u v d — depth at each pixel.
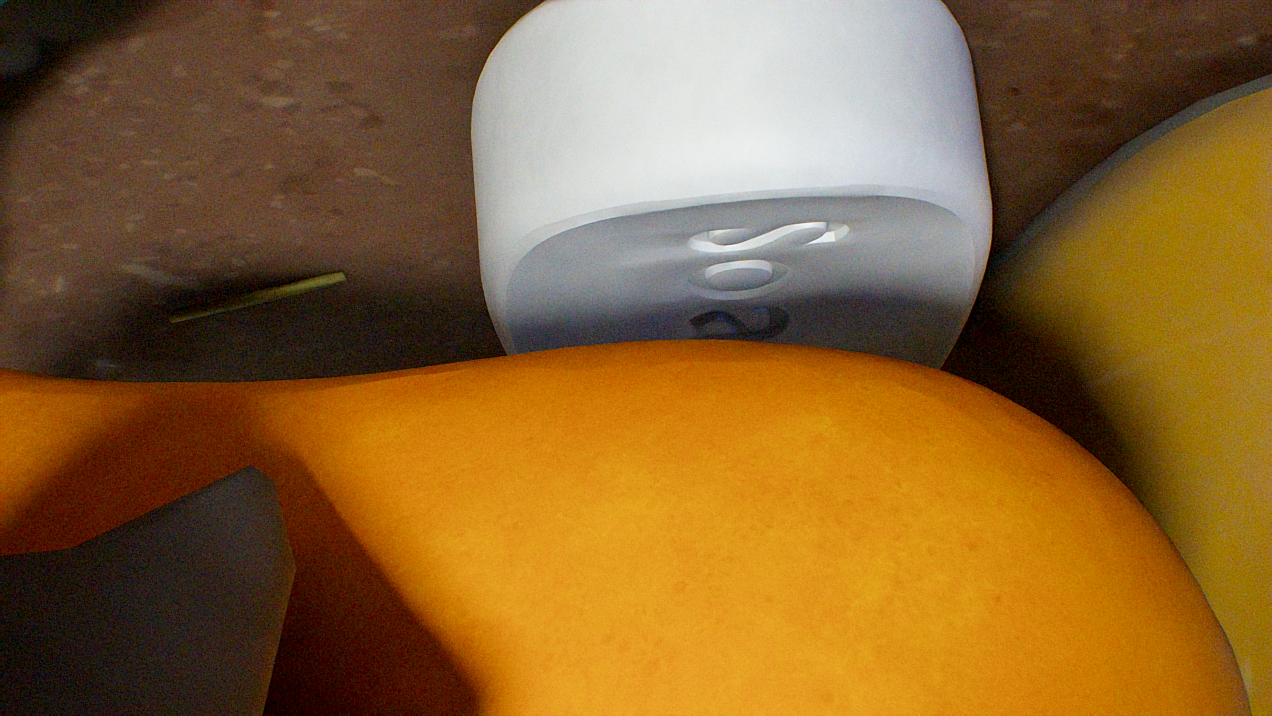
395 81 0.346
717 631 0.160
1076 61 0.354
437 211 0.375
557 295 0.337
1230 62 0.357
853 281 0.340
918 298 0.346
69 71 0.338
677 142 0.299
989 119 0.365
